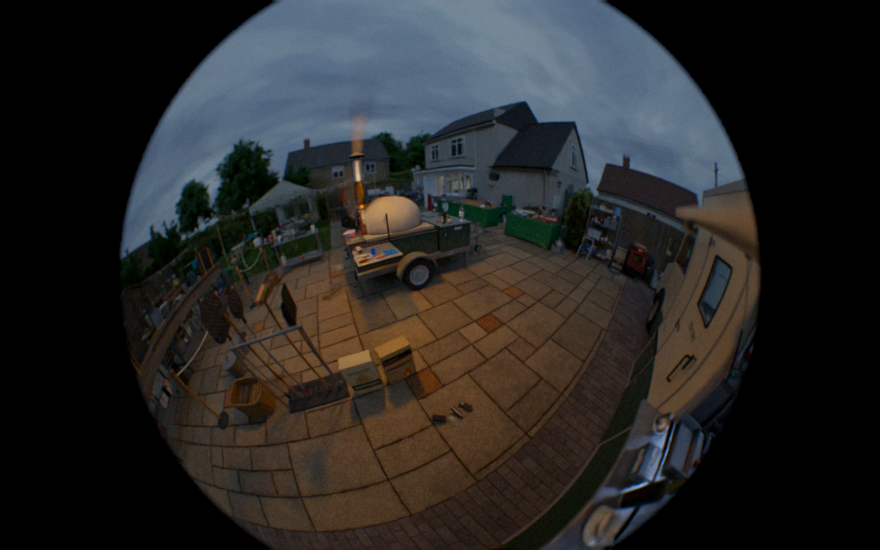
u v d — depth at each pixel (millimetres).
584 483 434
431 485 810
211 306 588
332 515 381
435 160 12321
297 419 1142
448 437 1208
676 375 370
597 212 4092
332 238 6663
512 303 2841
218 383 1015
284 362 1739
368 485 751
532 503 531
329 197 11420
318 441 1010
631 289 2868
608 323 2156
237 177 6440
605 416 1012
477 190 10081
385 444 1124
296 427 1060
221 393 923
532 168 6572
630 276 3385
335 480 714
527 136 7483
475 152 8937
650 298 2465
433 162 12763
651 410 325
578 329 2178
